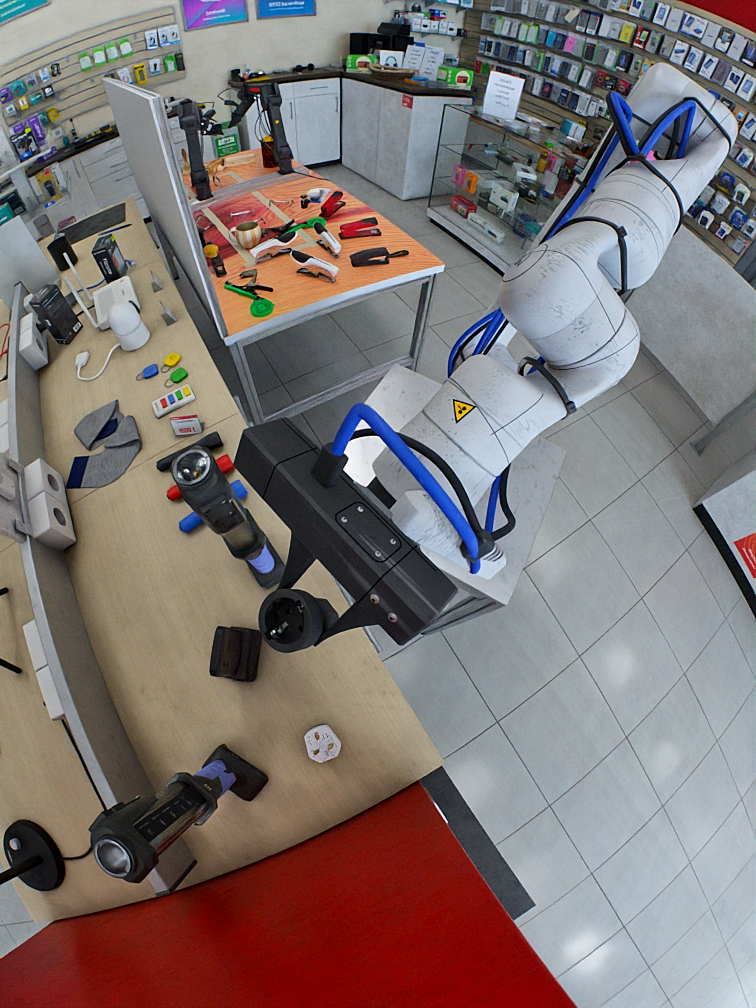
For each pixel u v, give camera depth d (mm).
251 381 1283
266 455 176
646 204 172
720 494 1502
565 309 189
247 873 436
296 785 517
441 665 1437
